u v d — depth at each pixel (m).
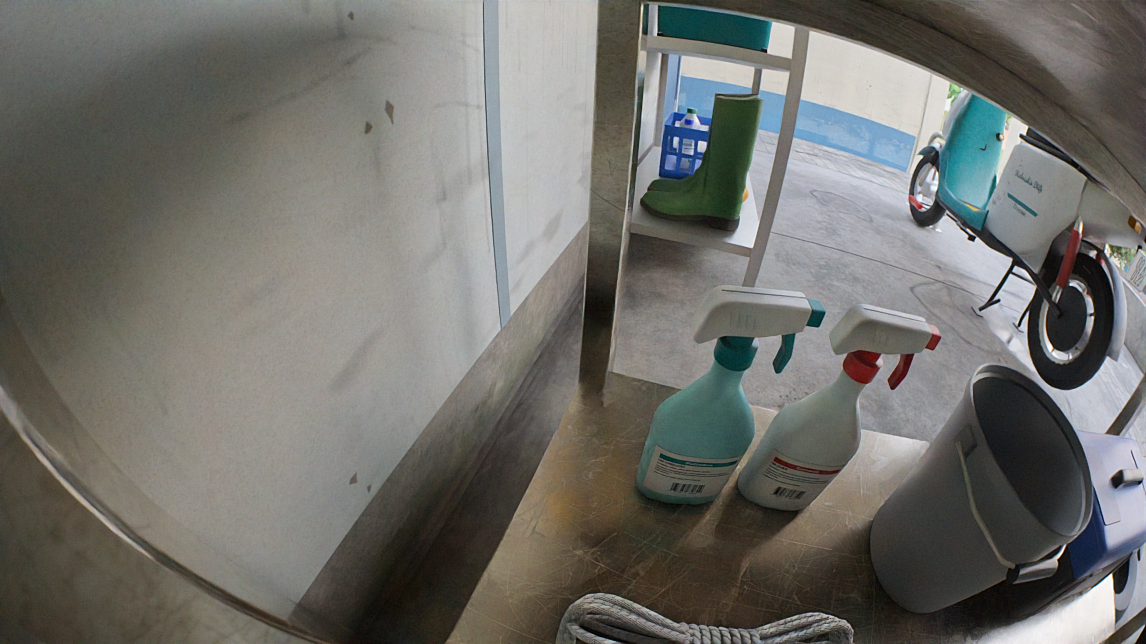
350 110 0.273
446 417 0.553
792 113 0.748
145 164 0.130
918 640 0.207
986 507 0.168
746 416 0.319
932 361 0.821
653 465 0.369
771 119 3.461
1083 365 0.450
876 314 0.250
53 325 0.085
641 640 0.260
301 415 0.294
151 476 0.152
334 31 0.226
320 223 0.280
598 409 0.512
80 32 0.053
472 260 0.532
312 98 0.234
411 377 0.452
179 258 0.168
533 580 0.330
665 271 1.149
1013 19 0.076
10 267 0.053
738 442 0.325
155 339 0.158
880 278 1.183
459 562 0.490
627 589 0.323
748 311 0.260
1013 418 0.247
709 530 0.371
